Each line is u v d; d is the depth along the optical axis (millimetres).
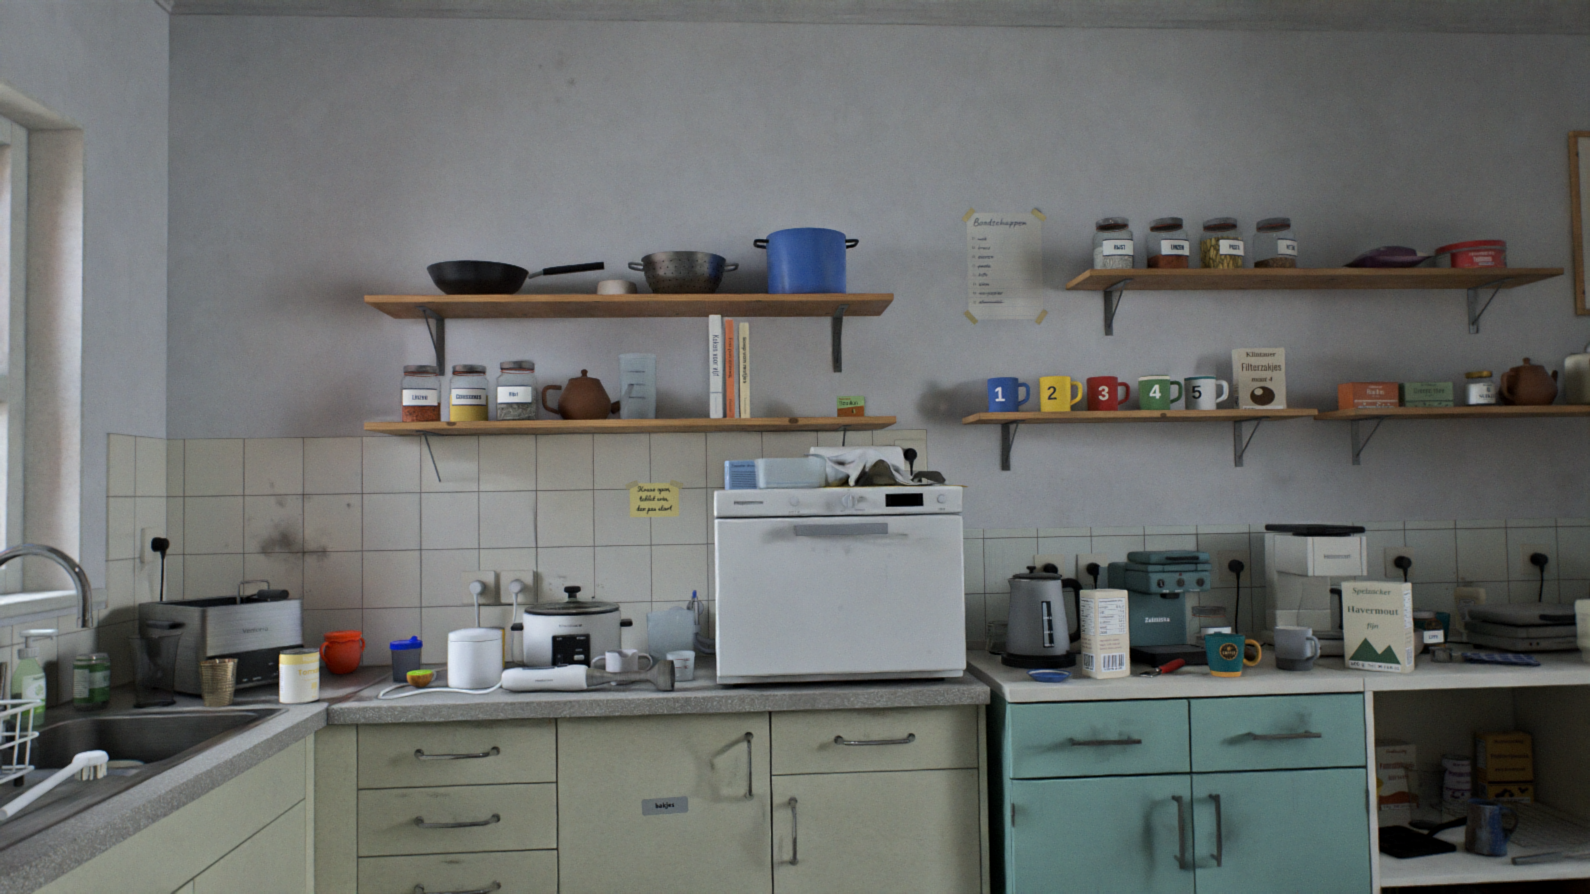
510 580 2822
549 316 2856
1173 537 2970
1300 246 3038
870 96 2968
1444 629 2770
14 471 2381
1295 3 3029
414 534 2823
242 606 2428
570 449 2862
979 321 2963
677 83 2931
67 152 2447
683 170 2922
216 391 2811
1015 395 2828
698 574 2872
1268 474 3004
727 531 2338
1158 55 3032
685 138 2927
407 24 2886
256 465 2802
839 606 2348
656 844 2320
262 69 2854
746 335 2698
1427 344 3053
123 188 2614
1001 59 2999
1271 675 2430
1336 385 3029
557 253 2889
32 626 2236
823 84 2960
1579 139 3101
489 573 2820
